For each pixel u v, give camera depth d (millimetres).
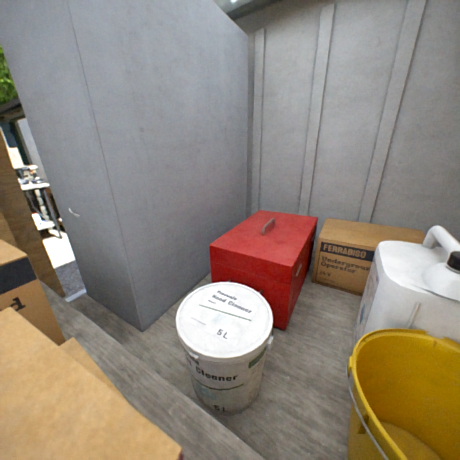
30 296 386
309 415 526
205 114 889
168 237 821
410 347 444
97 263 801
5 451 138
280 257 709
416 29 821
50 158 717
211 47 850
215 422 334
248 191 1479
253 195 1455
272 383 601
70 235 861
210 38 836
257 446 475
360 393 334
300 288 938
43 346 214
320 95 1059
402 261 522
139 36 585
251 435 494
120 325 825
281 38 1078
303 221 1036
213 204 1063
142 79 614
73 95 519
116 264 710
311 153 1169
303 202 1283
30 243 1066
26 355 205
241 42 1034
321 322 800
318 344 712
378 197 1077
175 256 876
